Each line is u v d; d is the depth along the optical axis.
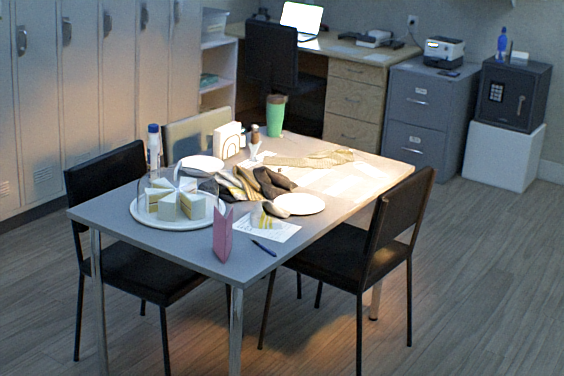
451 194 4.764
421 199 2.869
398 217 2.731
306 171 2.946
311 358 3.043
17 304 3.227
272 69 5.098
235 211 2.563
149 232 2.371
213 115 3.292
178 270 2.691
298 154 3.118
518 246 4.125
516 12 4.890
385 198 2.548
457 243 4.115
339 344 3.150
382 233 2.659
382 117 5.001
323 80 5.382
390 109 4.942
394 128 4.969
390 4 5.375
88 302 3.302
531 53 4.921
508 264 3.917
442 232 4.234
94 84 4.119
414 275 3.750
